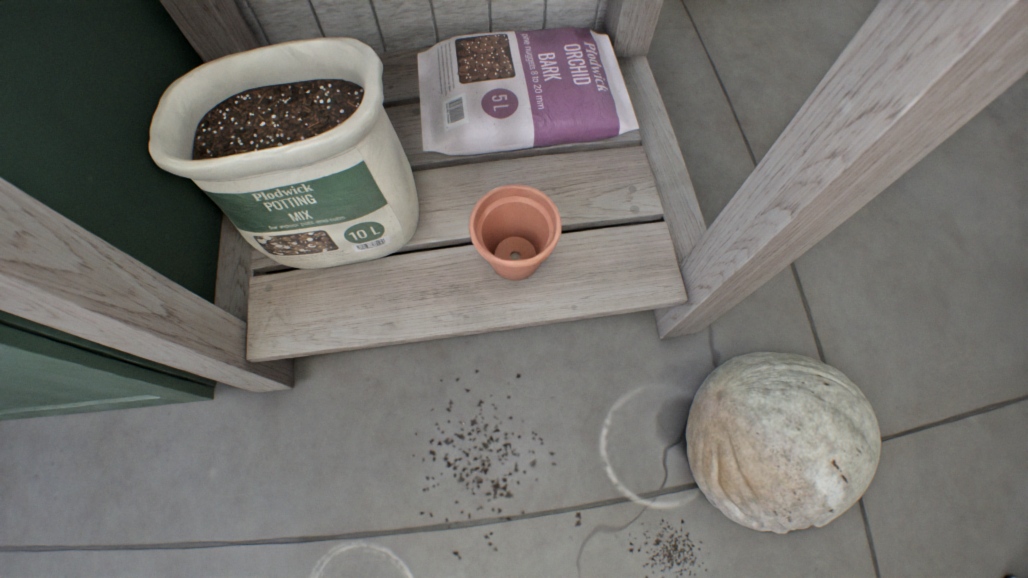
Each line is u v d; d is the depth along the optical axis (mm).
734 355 772
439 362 768
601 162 710
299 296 637
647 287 642
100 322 374
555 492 701
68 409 613
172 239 604
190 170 398
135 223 529
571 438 728
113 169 493
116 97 500
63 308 334
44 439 711
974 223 866
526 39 698
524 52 689
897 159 304
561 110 656
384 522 684
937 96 236
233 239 689
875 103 271
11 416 616
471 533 680
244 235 549
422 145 720
